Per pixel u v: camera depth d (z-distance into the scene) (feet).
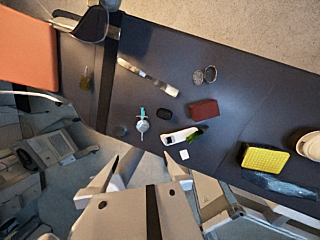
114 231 0.216
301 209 1.194
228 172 1.210
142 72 1.018
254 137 1.041
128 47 0.994
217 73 0.930
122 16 0.934
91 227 0.221
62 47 1.105
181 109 1.086
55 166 6.294
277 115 0.947
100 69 1.109
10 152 3.290
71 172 6.199
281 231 1.650
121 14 0.919
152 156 4.808
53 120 5.203
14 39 0.970
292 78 0.851
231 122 1.036
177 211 0.260
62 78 1.217
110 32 0.963
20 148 3.232
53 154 3.694
